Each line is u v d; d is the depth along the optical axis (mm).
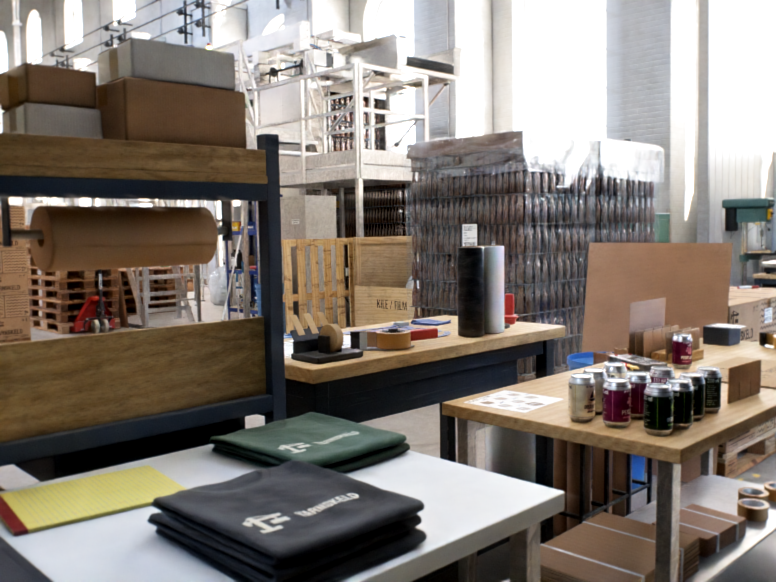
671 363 2705
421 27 13524
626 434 1802
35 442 1493
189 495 1208
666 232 7974
